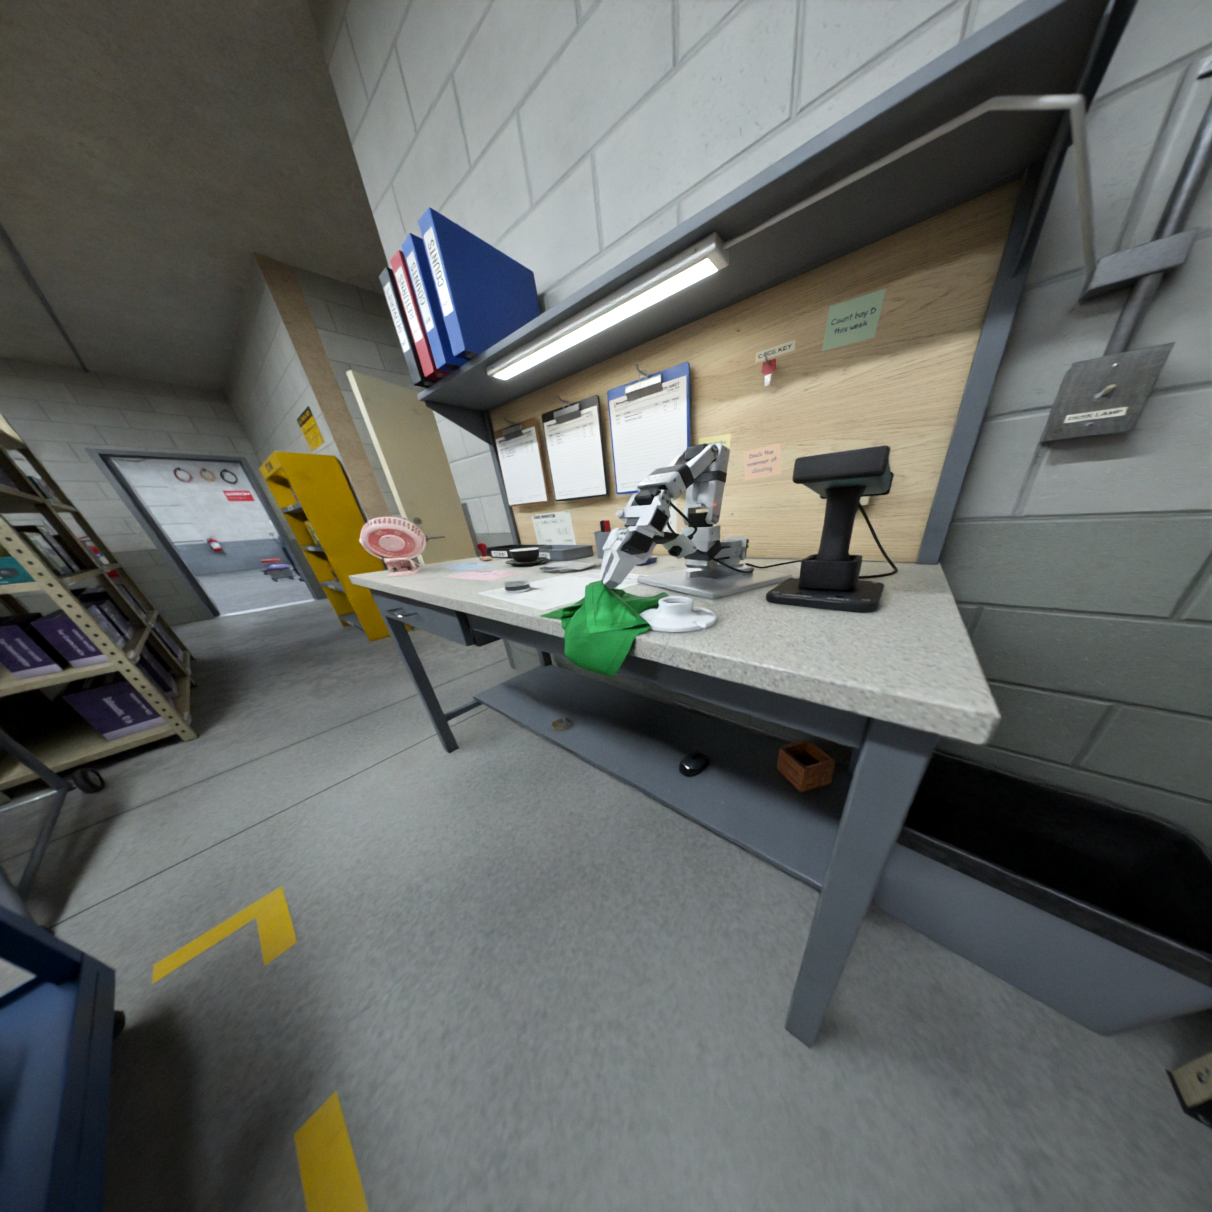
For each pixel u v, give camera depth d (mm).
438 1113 496
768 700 324
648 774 882
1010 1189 416
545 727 1110
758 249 504
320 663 2243
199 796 1142
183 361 2869
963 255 462
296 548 4138
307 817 1029
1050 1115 463
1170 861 540
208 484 8526
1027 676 627
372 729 1462
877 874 318
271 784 1176
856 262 523
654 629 358
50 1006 521
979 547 596
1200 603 483
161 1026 604
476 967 656
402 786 1128
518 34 699
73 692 1292
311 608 3919
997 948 567
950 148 375
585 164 721
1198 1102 451
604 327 647
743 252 508
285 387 2353
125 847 967
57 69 1079
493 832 939
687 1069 521
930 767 741
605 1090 506
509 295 825
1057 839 641
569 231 796
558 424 968
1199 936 467
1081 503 511
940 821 763
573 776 1124
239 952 704
